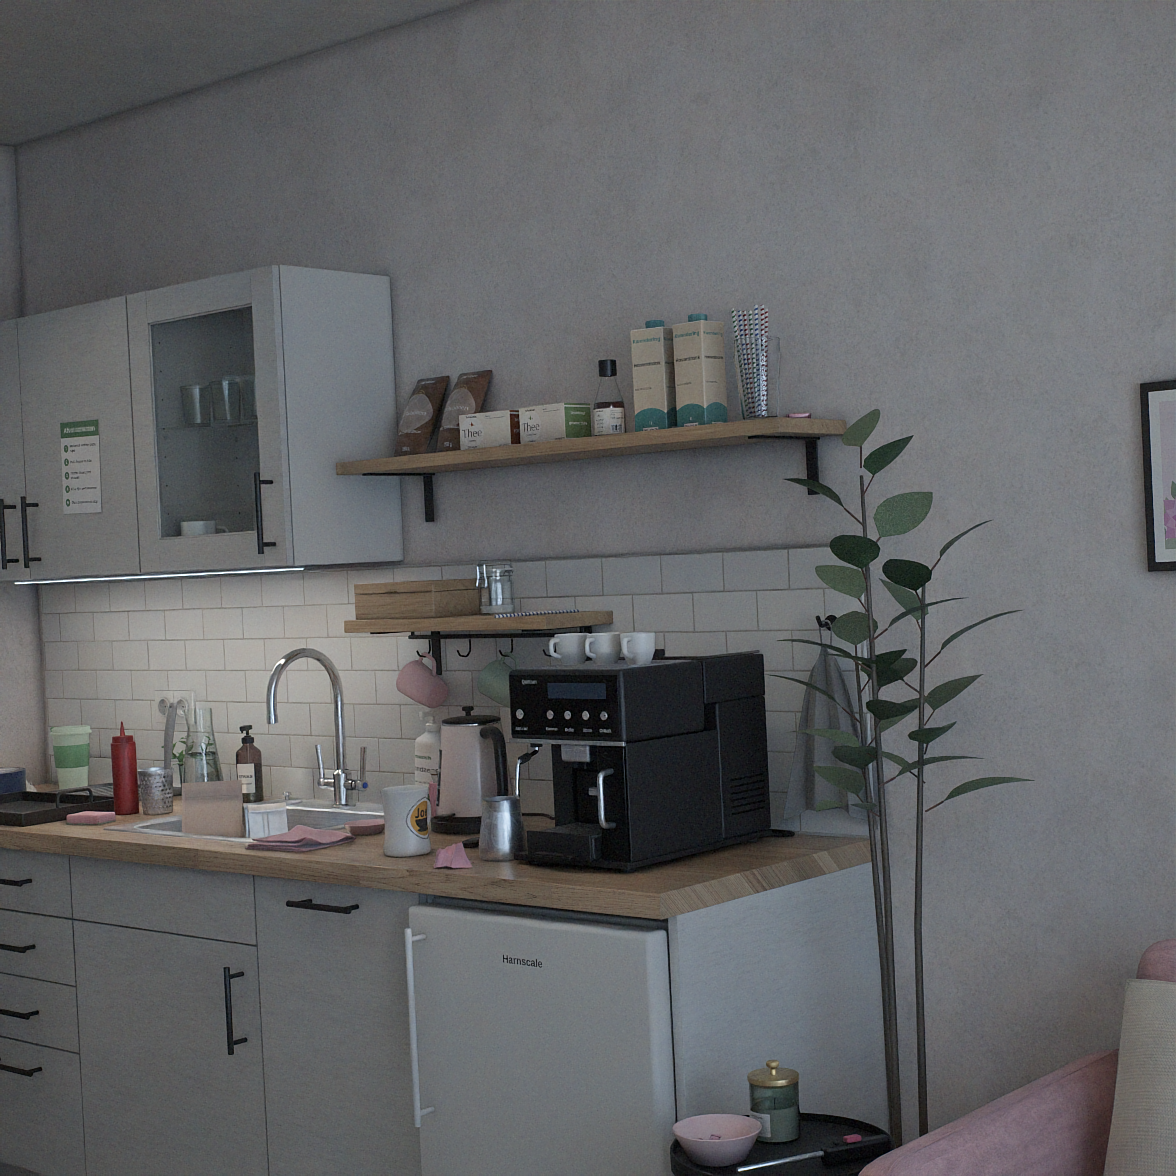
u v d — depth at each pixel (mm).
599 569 3837
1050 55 3168
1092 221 3132
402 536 4211
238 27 4105
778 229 3534
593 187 3817
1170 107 3038
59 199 4993
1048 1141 2791
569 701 3252
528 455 3675
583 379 3856
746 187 3576
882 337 3400
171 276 4703
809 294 3496
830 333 3470
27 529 4570
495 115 3980
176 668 4742
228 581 4596
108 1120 4033
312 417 4024
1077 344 3159
